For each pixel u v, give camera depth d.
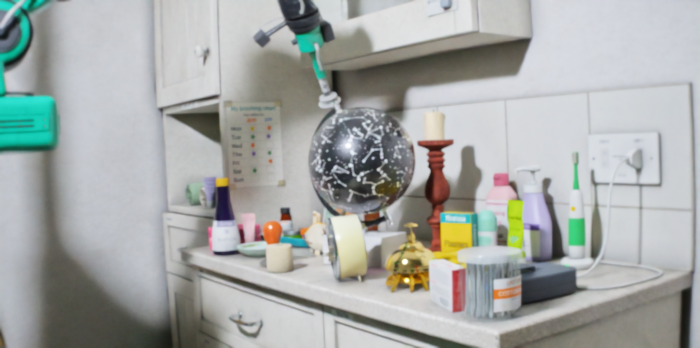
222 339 1.536
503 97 1.397
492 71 1.416
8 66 0.989
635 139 1.128
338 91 1.883
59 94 1.883
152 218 2.055
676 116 1.070
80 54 1.913
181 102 1.881
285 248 1.268
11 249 1.818
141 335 2.040
